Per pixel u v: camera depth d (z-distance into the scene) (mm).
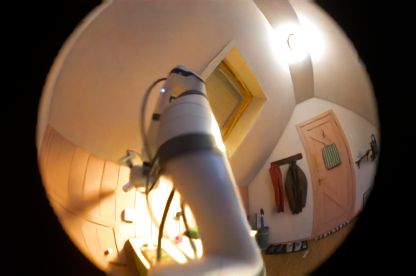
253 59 701
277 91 1069
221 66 795
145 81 434
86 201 231
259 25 551
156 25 299
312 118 1317
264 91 918
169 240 112
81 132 301
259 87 886
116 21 147
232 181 97
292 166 1332
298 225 828
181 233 611
